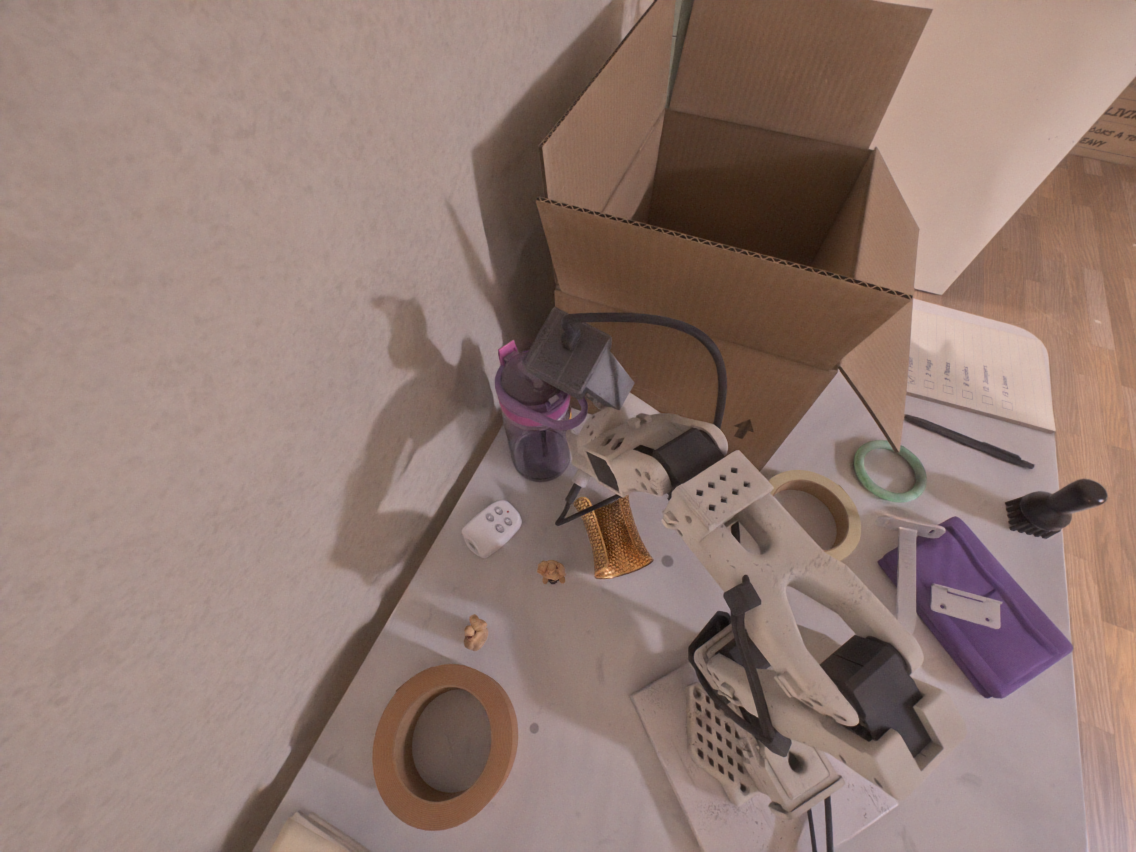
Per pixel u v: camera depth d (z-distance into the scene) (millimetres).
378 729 388
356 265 299
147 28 168
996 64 1180
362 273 306
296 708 413
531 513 533
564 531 522
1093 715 1059
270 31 205
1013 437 575
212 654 300
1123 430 1422
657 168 663
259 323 250
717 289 339
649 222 736
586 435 351
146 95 174
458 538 519
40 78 149
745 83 558
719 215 682
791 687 225
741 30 536
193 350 222
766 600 240
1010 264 1782
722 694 350
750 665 250
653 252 327
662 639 466
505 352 446
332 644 432
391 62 270
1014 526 513
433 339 412
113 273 184
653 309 404
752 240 693
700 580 494
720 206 671
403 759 396
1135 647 1127
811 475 525
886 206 529
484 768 375
